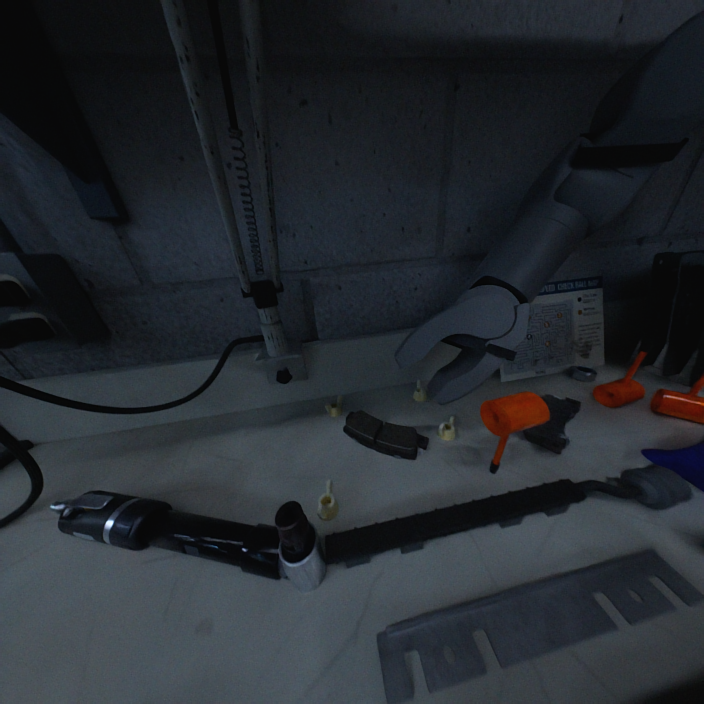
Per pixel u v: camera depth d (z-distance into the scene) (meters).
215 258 0.286
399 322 0.369
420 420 0.316
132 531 0.186
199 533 0.180
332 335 0.359
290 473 0.257
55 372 0.314
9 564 0.199
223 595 0.170
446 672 0.131
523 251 0.208
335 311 0.343
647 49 0.267
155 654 0.147
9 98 0.171
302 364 0.339
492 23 0.236
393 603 0.159
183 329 0.317
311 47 0.222
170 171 0.244
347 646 0.144
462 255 0.341
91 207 0.234
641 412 0.298
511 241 0.216
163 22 0.200
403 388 0.387
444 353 0.383
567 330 0.389
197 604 0.166
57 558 0.200
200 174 0.249
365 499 0.225
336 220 0.290
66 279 0.259
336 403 0.345
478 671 0.131
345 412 0.343
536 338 0.382
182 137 0.234
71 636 0.157
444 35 0.234
